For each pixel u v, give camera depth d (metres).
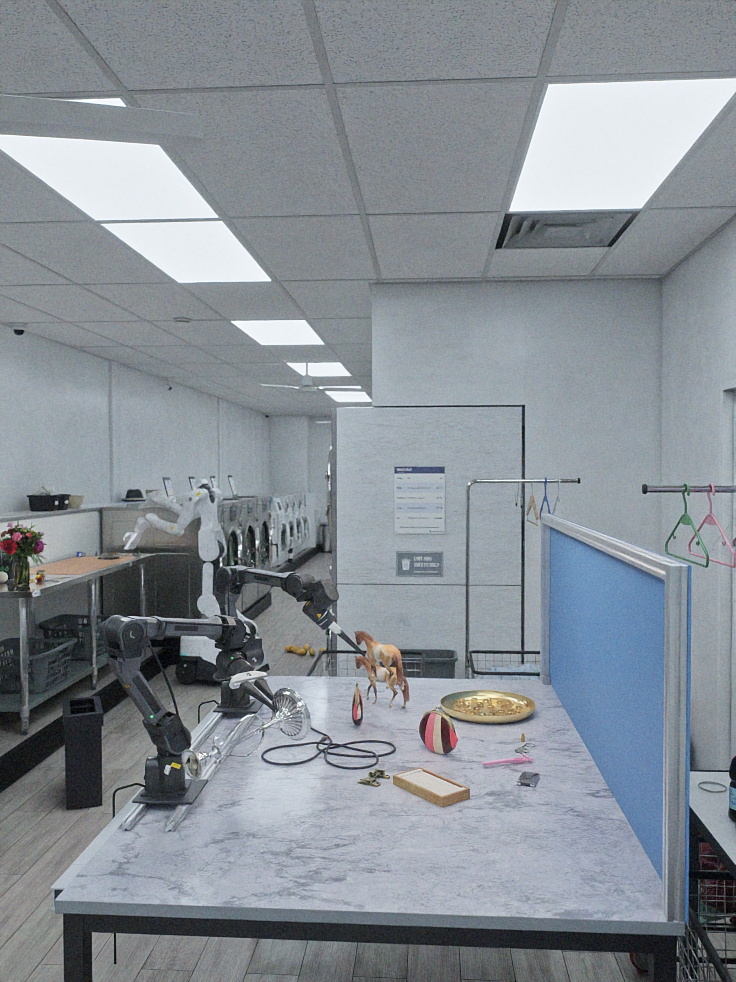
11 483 6.417
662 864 1.547
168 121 1.851
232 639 2.001
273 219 3.670
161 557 7.192
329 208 3.516
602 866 1.611
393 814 1.856
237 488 13.991
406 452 4.946
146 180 3.160
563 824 1.802
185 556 7.177
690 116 2.593
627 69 2.297
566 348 4.865
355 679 3.051
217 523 6.726
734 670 3.816
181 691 6.328
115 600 7.229
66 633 6.585
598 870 1.595
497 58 2.235
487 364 4.898
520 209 3.518
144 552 7.201
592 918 1.425
